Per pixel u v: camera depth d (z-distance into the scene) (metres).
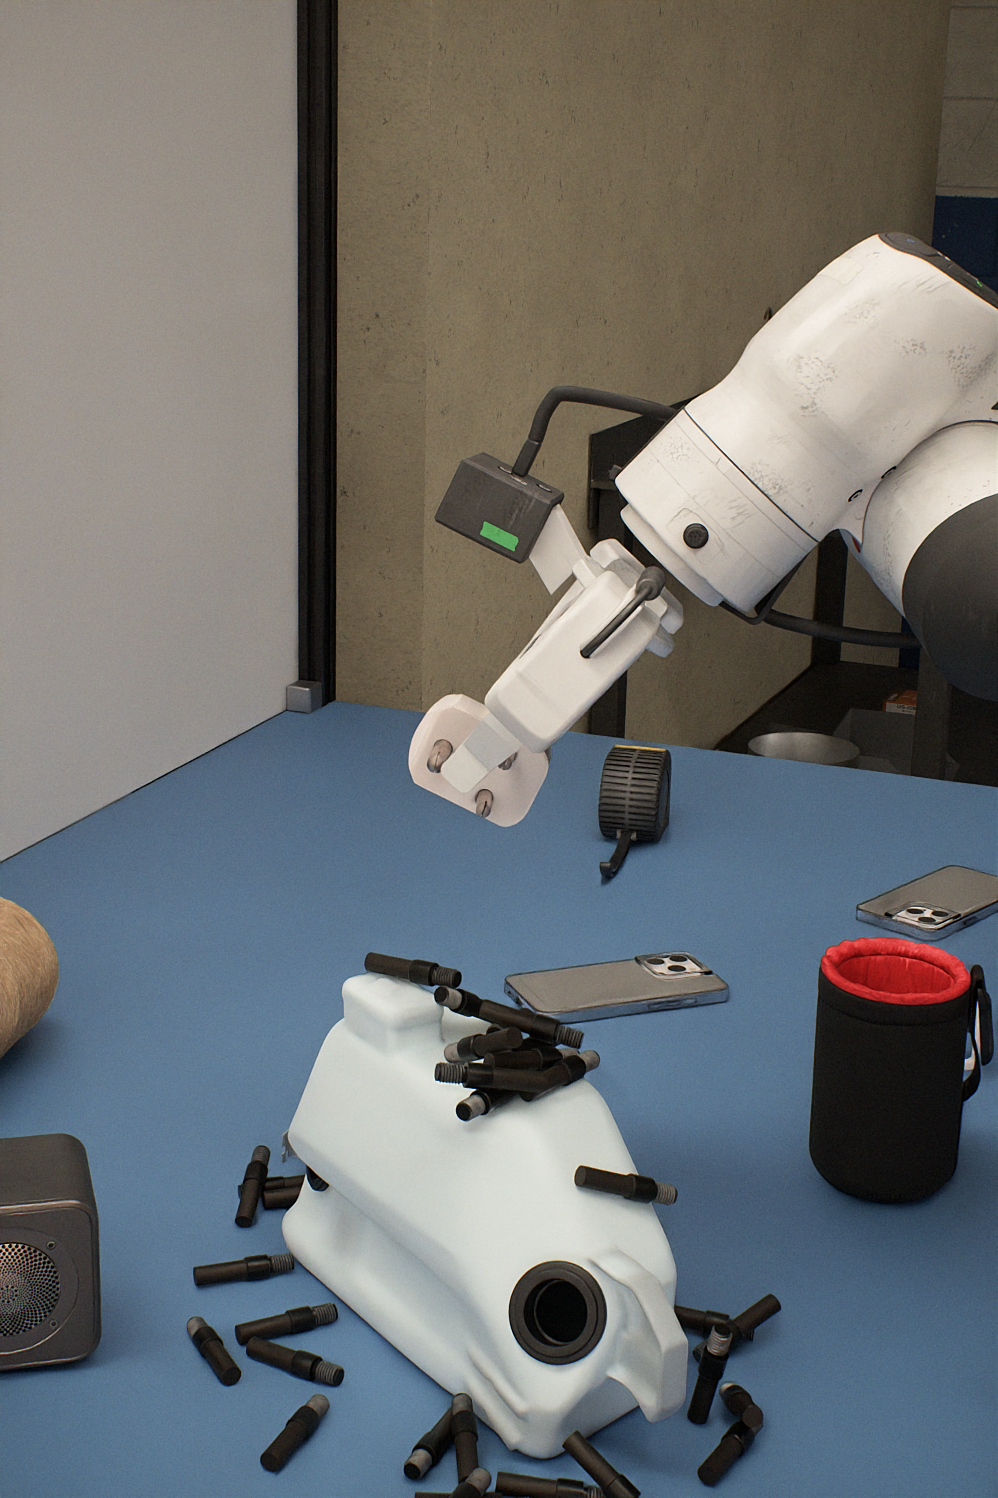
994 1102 1.445
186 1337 1.153
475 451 2.993
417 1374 1.125
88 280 1.852
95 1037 1.508
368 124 2.761
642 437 3.599
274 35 2.099
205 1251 1.237
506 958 1.662
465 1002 1.141
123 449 1.937
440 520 1.022
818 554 4.804
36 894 1.768
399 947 1.678
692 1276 1.224
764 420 0.992
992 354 1.000
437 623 2.950
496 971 1.637
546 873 1.844
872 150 4.772
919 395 0.986
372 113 2.755
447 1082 1.058
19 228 1.750
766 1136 1.390
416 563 2.887
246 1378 1.118
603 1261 1.038
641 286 3.522
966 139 5.338
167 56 1.925
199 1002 1.569
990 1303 1.205
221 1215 1.277
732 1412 1.083
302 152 2.168
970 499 0.974
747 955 1.680
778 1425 1.090
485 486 1.017
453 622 3.000
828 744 3.722
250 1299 1.190
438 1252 1.079
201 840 1.903
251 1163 1.288
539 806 2.015
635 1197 1.068
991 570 0.949
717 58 3.723
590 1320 1.033
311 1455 1.057
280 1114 1.403
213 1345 1.127
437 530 2.911
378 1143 1.125
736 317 4.017
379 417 2.855
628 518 1.028
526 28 2.966
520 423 3.128
